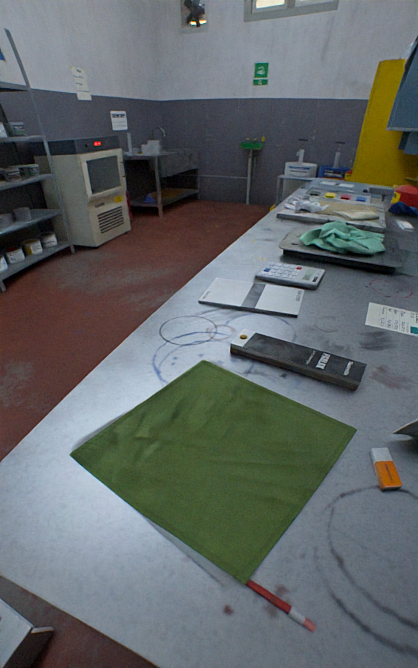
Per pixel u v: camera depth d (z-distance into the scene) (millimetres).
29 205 2867
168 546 305
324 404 470
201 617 253
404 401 471
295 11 3061
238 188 4638
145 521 327
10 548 294
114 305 2302
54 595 263
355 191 1807
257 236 1055
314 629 242
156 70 3775
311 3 3030
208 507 341
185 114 4077
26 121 2522
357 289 762
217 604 261
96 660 770
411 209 1353
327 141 3783
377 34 2966
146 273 2726
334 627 248
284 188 4098
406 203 1439
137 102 3677
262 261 885
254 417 448
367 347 580
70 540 304
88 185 2744
